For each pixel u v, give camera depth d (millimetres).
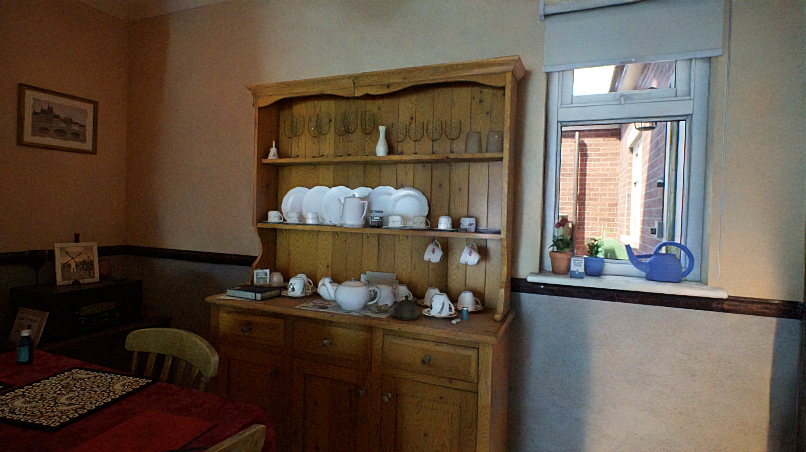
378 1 2153
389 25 2130
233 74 2527
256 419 1071
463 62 1741
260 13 2444
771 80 1543
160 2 2717
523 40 1879
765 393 1559
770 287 1550
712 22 1595
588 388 1790
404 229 1952
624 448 1740
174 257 2716
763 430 1562
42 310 2142
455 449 1549
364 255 2158
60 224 2545
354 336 1697
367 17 2178
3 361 1382
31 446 908
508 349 1861
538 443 1871
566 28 1793
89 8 2653
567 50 1792
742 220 1580
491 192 1905
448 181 1983
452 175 1975
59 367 1345
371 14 2169
